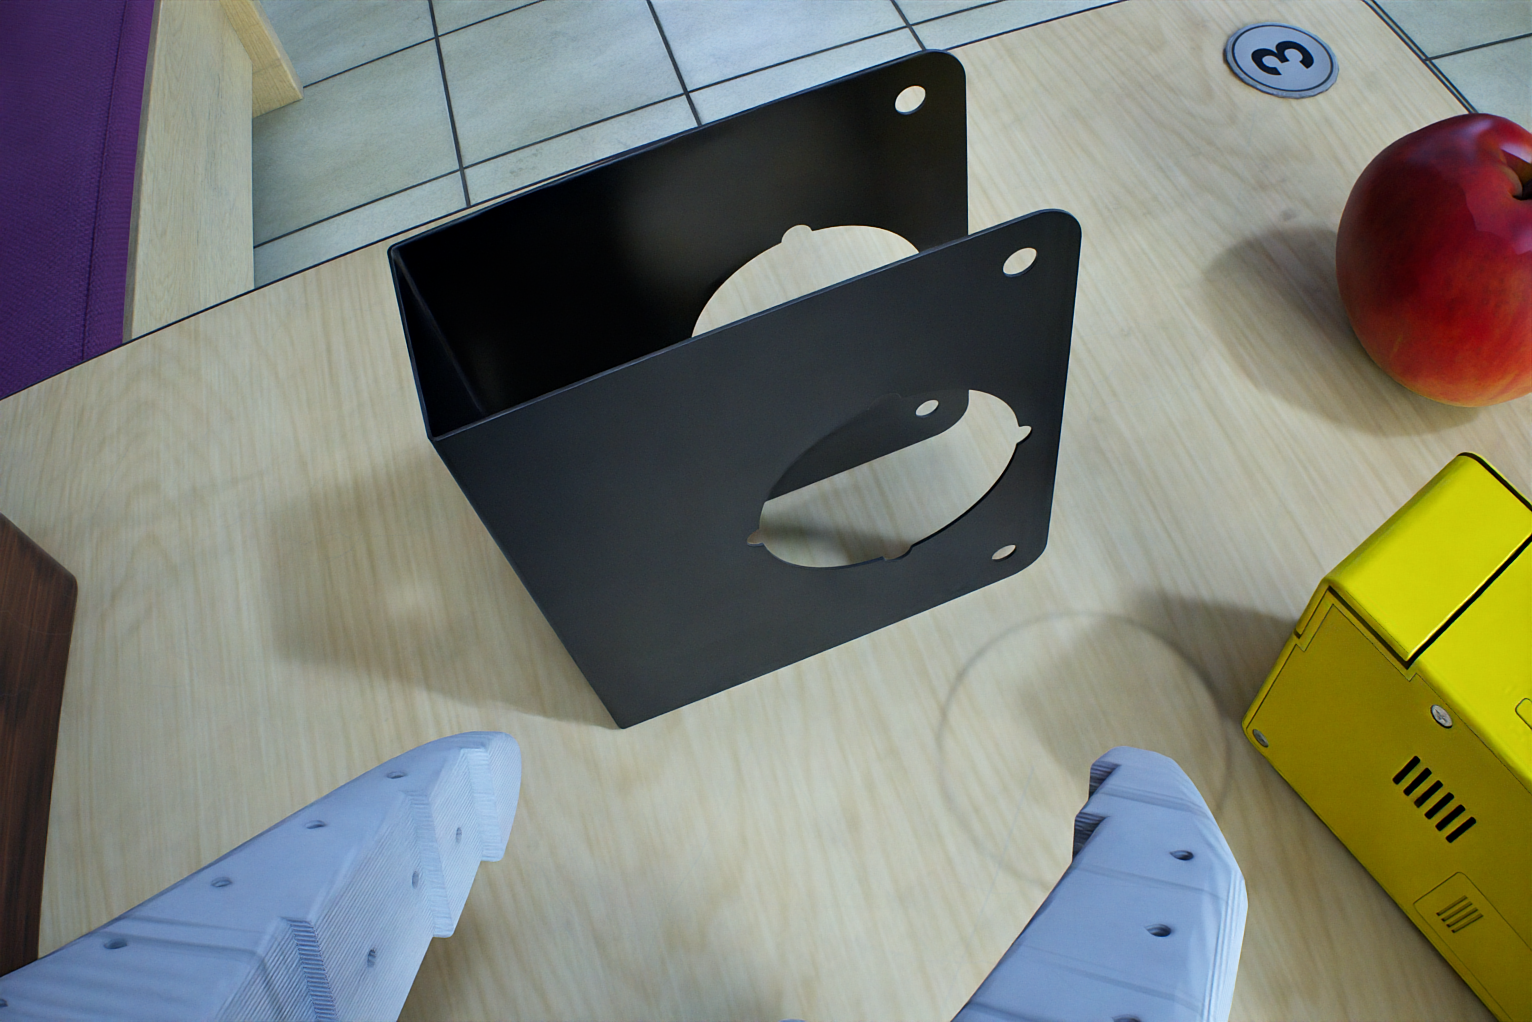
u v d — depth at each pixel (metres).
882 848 0.261
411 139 1.545
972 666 0.279
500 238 0.210
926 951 0.248
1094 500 0.295
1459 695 0.179
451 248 0.208
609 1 1.630
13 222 0.894
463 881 0.102
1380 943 0.231
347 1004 0.080
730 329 0.183
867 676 0.282
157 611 0.323
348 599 0.314
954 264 0.188
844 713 0.278
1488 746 0.175
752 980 0.250
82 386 0.373
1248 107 0.355
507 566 0.312
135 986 0.066
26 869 0.277
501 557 0.314
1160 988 0.066
